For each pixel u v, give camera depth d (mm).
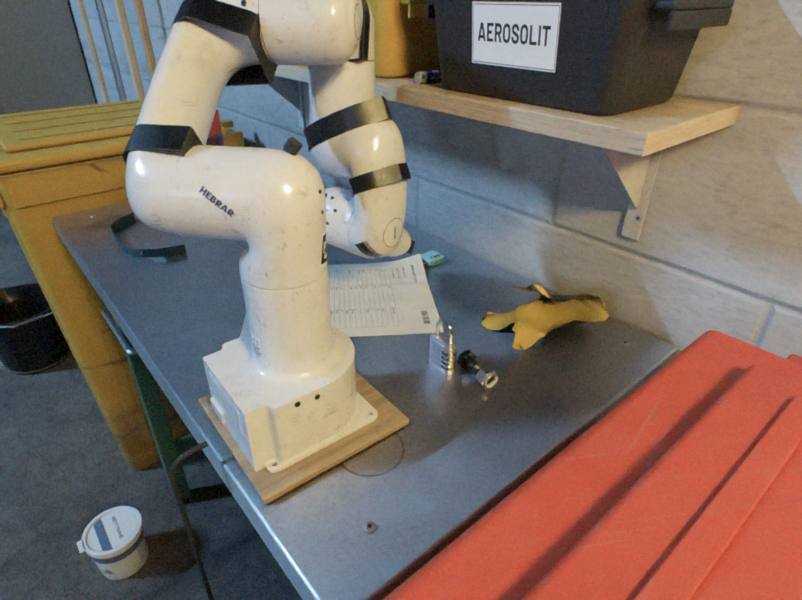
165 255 915
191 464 1653
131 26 1977
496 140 814
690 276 650
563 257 789
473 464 512
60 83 2678
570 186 739
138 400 1512
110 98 2578
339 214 637
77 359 1384
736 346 496
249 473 492
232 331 713
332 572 417
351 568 420
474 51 572
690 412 419
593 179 708
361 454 524
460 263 890
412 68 726
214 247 947
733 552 298
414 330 713
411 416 570
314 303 468
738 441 372
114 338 1376
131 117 1329
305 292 455
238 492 496
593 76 480
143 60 1999
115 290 811
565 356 663
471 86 597
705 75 565
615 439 394
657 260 676
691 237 633
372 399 581
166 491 1564
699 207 615
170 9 1636
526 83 539
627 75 474
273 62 525
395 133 592
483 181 863
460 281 834
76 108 1419
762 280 588
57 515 1493
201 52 480
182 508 526
